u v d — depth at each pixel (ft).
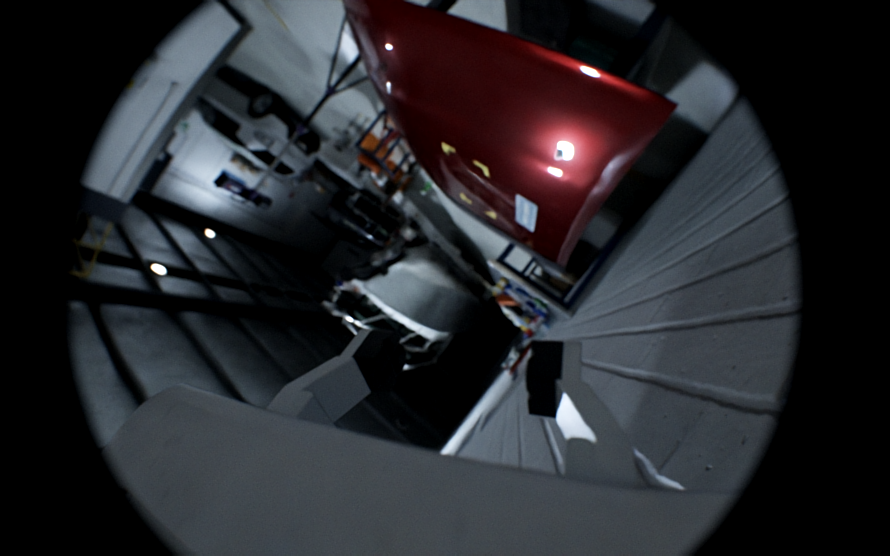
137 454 0.261
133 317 18.069
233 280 33.990
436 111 2.709
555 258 4.161
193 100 11.552
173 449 0.260
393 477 0.204
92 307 15.926
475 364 55.038
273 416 0.275
